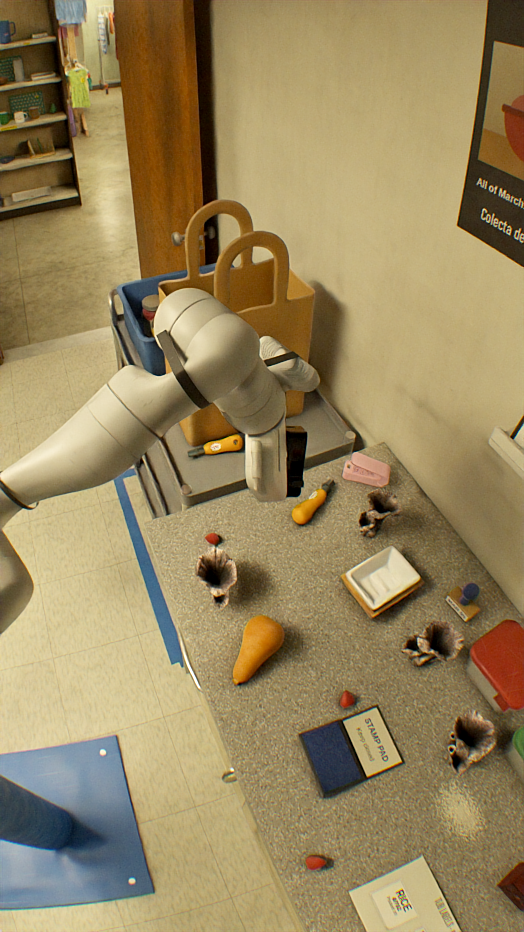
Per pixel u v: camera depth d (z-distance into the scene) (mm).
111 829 1129
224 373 456
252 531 1018
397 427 1122
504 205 708
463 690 700
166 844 1097
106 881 992
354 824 554
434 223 876
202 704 1297
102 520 2091
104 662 1596
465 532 938
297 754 660
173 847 1088
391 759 627
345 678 755
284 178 1386
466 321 850
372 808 570
